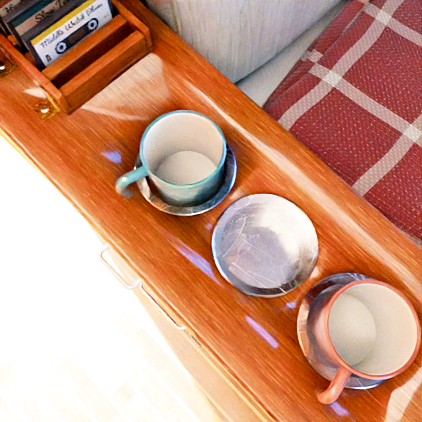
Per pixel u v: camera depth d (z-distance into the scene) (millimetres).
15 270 1052
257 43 604
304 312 393
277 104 667
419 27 709
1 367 986
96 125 444
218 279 400
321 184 431
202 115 396
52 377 983
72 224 1090
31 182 1121
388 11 715
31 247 1070
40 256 1064
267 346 384
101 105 451
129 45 437
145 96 456
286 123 659
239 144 442
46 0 409
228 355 381
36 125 443
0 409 961
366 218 421
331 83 674
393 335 384
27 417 957
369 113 660
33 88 455
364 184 634
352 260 409
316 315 376
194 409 970
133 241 409
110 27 442
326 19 737
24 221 1089
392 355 368
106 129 443
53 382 980
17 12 397
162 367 994
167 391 979
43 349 1000
